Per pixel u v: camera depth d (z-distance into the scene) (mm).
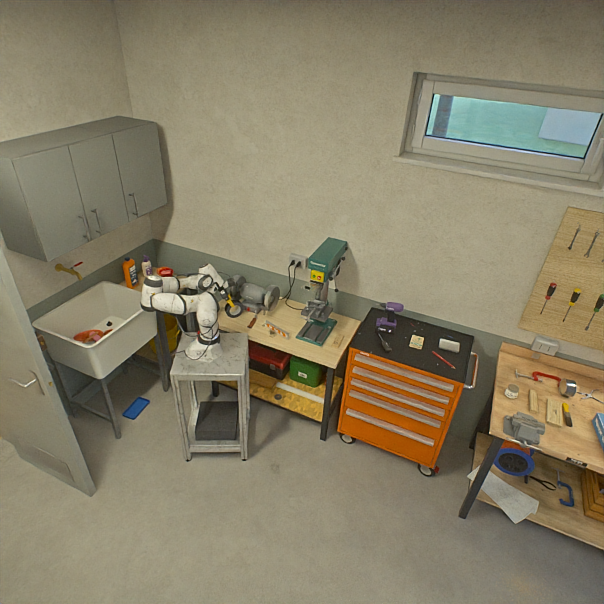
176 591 2298
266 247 3092
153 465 2914
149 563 2406
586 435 2179
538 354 2603
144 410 3301
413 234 2577
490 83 2133
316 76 2353
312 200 2746
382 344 2622
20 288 2579
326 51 2268
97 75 2662
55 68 2409
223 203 3055
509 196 2250
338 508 2726
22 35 2206
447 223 2458
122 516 2617
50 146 2214
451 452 3120
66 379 3101
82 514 2615
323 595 2316
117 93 2833
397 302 2863
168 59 2672
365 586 2363
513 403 2337
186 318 3879
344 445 3125
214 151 2869
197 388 3517
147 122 2753
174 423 3213
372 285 2878
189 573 2374
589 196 2099
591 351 2481
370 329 2741
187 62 2629
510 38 1922
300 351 2757
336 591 2335
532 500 2623
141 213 2876
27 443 2678
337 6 2142
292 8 2232
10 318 1930
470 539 2605
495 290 2538
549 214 2213
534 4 1831
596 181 2153
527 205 2235
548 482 2722
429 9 1992
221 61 2536
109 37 2666
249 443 3099
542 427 2048
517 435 2071
